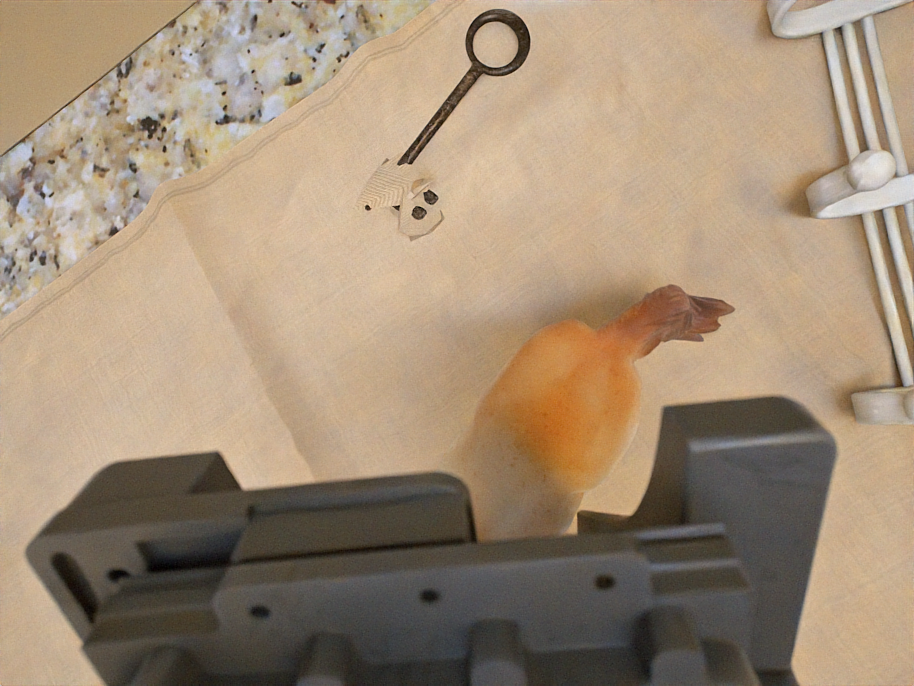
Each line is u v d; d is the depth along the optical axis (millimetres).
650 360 296
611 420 181
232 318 334
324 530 73
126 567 80
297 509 78
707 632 69
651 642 64
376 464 320
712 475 81
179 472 87
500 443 182
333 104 352
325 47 359
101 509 80
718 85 305
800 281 286
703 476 81
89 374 366
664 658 62
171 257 359
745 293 290
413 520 73
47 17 343
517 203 320
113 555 79
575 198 314
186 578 77
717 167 300
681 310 206
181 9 381
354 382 328
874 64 279
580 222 310
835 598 267
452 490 76
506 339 313
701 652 62
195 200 359
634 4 320
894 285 277
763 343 286
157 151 376
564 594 66
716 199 299
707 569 68
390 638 69
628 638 69
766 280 289
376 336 329
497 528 183
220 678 73
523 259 310
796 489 82
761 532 86
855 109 290
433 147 334
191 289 350
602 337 191
